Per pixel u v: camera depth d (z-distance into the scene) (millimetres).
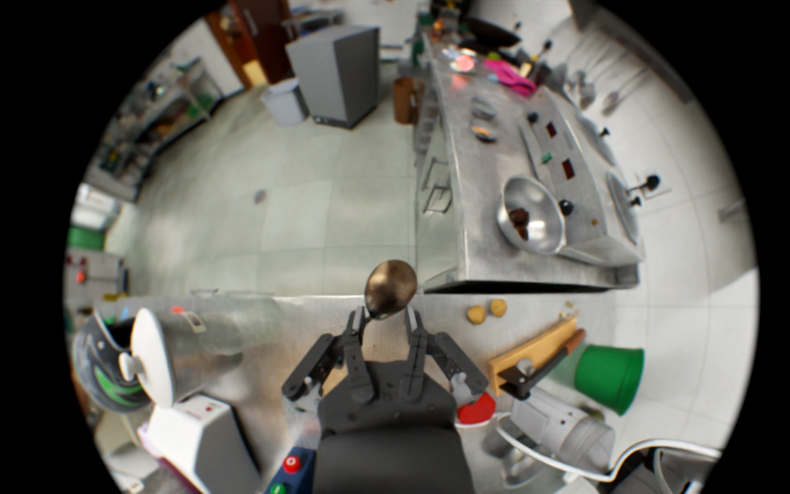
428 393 92
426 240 685
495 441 289
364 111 1058
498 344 291
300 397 83
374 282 148
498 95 329
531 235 300
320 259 1092
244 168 994
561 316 315
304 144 1078
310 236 1085
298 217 1074
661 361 175
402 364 111
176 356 94
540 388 288
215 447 132
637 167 188
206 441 119
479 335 287
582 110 275
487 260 292
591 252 250
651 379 194
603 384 228
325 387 253
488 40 254
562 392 316
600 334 341
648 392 192
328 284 1096
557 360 238
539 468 242
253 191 1016
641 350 196
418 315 167
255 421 228
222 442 152
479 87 320
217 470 109
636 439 168
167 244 823
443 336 134
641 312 266
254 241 1023
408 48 964
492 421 288
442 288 572
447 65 313
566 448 142
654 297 221
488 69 340
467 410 263
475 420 265
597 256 260
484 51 316
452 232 389
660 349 186
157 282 788
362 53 507
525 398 206
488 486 287
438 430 59
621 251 198
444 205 434
